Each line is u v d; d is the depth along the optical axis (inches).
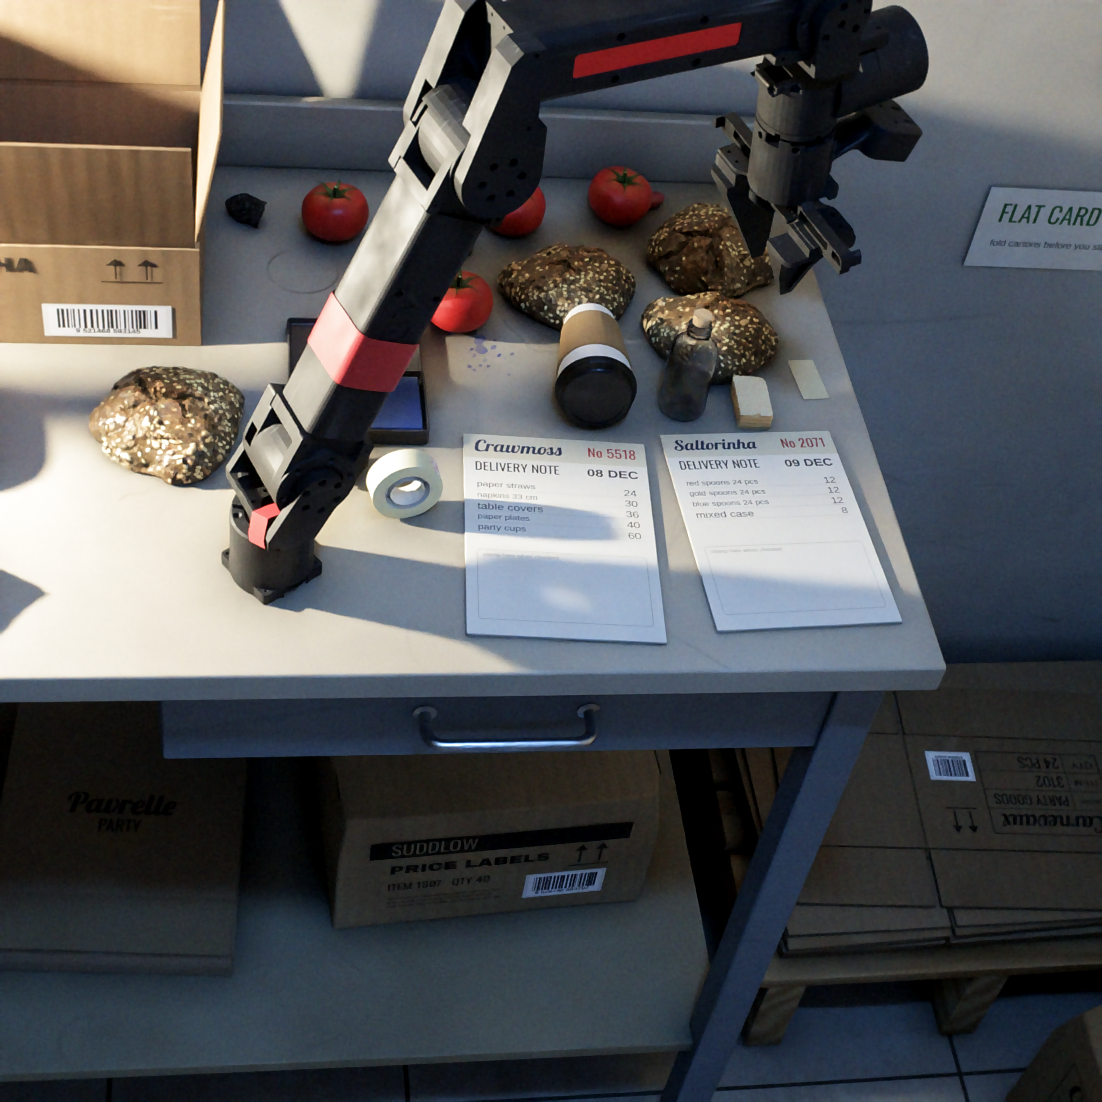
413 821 69.22
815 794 59.00
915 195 70.07
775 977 77.92
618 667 50.74
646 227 65.17
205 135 56.47
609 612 51.96
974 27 64.60
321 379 46.64
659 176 67.01
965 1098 82.08
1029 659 93.87
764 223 53.46
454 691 50.37
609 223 65.04
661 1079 80.76
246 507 49.37
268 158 64.36
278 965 72.69
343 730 53.70
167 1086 77.47
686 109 65.85
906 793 83.06
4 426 54.07
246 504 49.28
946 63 65.63
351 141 64.25
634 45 42.86
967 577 88.16
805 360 61.11
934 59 65.44
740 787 84.45
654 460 56.76
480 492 54.61
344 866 70.63
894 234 71.42
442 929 74.83
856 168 68.76
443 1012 72.22
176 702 51.78
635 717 54.96
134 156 50.92
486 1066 80.10
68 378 55.86
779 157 48.84
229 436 54.01
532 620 51.36
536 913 75.95
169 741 53.10
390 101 63.73
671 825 79.95
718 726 55.83
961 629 91.23
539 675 50.30
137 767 76.30
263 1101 77.59
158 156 51.01
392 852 70.45
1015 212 71.13
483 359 59.00
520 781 70.87
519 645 50.82
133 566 50.95
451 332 59.73
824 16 44.60
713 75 64.88
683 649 51.51
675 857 78.81
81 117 60.74
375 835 69.58
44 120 60.64
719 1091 80.72
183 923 71.48
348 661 49.62
